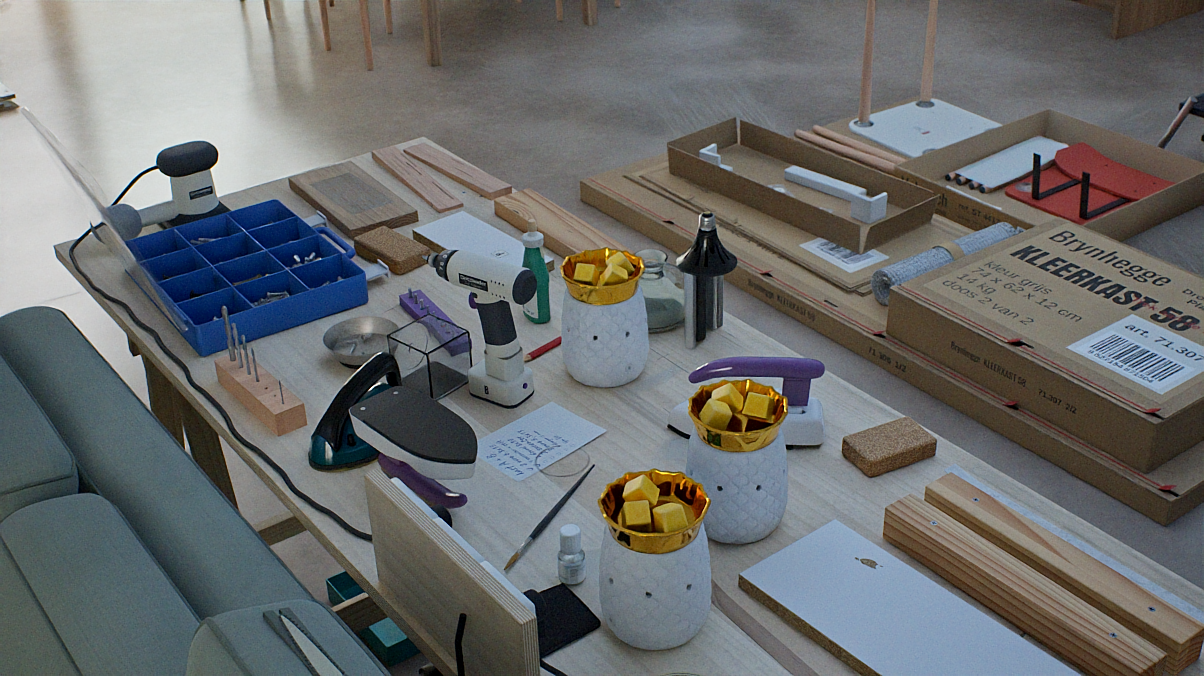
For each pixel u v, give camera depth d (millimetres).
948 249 3643
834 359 3517
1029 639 1494
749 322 3683
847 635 1482
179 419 2404
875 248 3839
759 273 3769
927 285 3428
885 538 1640
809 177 4159
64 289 3947
